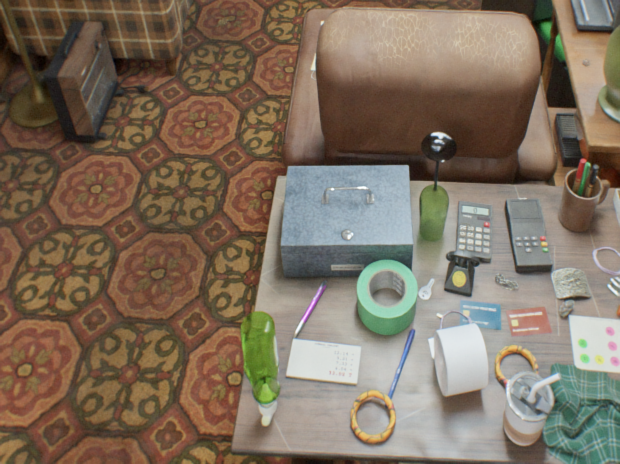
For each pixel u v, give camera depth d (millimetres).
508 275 1451
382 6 3430
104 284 2355
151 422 2042
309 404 1264
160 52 2924
